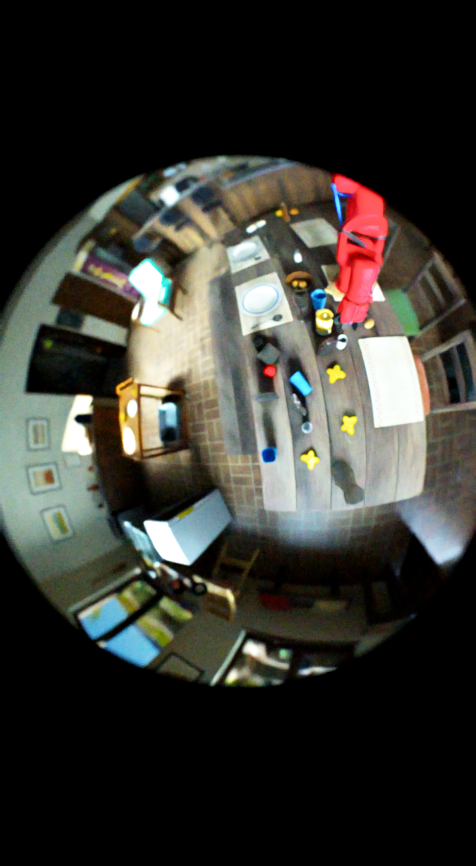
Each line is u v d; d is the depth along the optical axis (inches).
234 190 29.28
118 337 104.34
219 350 47.90
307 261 23.00
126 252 76.70
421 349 29.97
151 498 99.10
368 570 36.95
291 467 27.46
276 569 57.66
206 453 72.93
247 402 44.11
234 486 66.76
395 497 18.05
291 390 27.18
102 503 74.78
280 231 24.34
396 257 24.70
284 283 26.11
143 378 97.73
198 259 76.39
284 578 55.51
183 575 49.56
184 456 79.71
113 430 86.03
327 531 48.48
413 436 16.87
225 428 47.50
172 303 70.06
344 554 43.90
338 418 23.63
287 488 27.78
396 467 18.42
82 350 107.40
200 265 75.18
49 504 42.51
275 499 28.83
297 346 26.22
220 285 47.49
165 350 86.36
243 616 35.70
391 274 29.43
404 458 17.70
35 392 43.29
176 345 81.72
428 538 24.37
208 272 71.86
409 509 32.67
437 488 26.60
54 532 38.31
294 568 53.63
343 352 22.53
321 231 19.27
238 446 45.72
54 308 44.36
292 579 53.59
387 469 19.29
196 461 75.99
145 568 62.54
